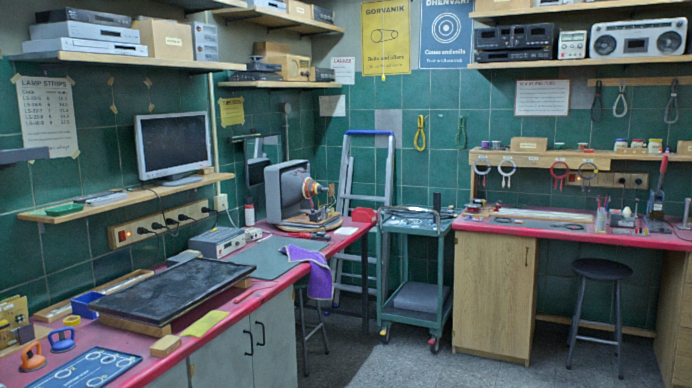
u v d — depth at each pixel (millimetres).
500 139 3207
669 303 2701
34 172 1802
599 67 2899
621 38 2600
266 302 2063
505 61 2930
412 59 3340
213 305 1893
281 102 3306
